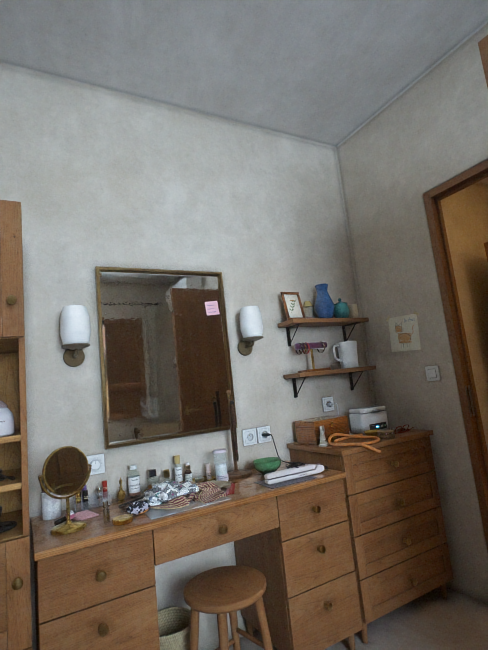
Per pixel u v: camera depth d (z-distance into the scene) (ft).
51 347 5.866
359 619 5.751
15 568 4.076
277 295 7.951
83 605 4.198
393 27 6.353
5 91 6.203
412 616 6.483
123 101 7.121
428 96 7.367
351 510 6.085
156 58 6.460
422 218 7.527
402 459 6.798
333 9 5.930
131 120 7.128
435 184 7.280
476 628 6.027
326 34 6.350
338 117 8.421
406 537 6.532
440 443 7.299
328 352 8.304
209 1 5.606
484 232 11.940
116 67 6.552
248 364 7.364
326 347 7.846
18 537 4.204
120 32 5.934
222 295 7.245
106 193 6.673
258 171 8.286
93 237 6.441
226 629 4.648
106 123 6.895
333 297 8.642
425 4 6.009
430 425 7.469
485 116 6.484
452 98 6.965
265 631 4.970
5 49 6.012
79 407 5.899
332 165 9.363
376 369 8.572
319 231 8.794
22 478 4.302
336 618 5.579
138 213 6.877
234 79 7.076
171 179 7.296
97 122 6.821
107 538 4.360
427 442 7.123
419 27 6.405
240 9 5.774
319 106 8.017
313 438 6.953
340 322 8.007
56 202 6.266
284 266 8.163
